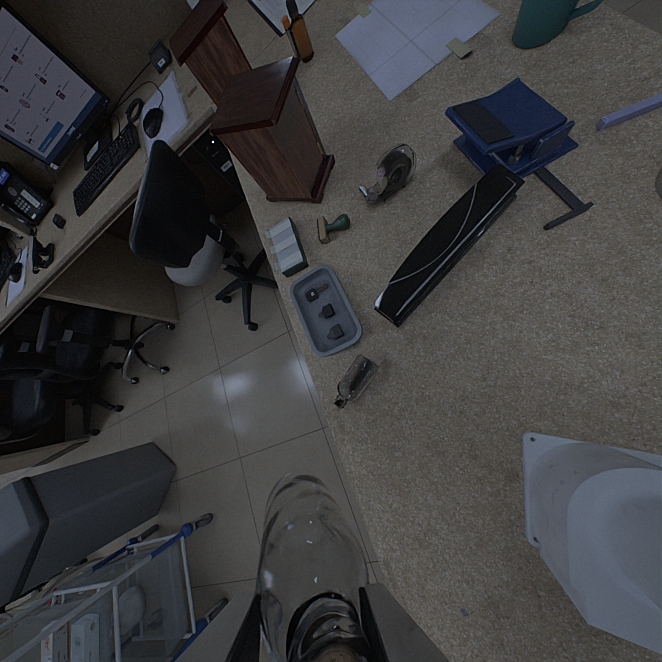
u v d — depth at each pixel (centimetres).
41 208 110.7
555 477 22.9
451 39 41.1
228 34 45.3
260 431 131.0
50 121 89.1
